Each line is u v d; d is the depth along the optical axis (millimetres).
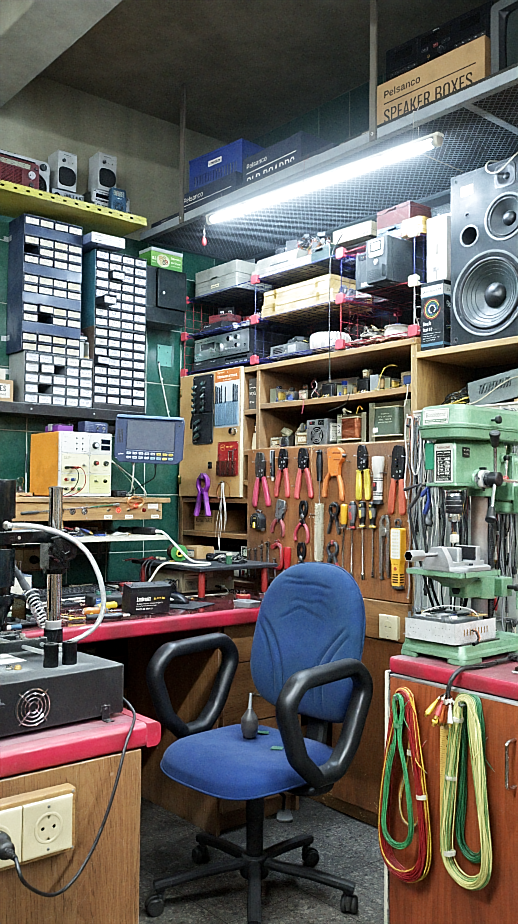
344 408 3274
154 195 4004
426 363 2961
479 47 2637
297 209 3497
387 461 2988
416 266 3046
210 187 3733
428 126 2693
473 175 2789
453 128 2703
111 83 3692
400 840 2022
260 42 3344
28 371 3415
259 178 3313
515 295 2659
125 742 1417
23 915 1304
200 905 2410
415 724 1956
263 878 2424
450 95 2593
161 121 4041
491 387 2704
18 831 1263
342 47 3375
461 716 1854
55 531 1588
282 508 3375
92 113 3795
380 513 3005
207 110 3943
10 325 3465
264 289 3881
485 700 1850
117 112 3881
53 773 1342
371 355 3190
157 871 2624
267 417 3615
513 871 1781
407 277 3014
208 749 2401
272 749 2412
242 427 3659
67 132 3710
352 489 3116
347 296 3274
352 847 2818
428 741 1967
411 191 3267
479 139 2788
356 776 3051
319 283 3351
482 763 1800
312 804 3205
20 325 3387
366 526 3055
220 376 3773
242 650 2967
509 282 2698
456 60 2703
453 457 2075
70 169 3547
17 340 3405
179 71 3581
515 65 2416
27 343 3388
